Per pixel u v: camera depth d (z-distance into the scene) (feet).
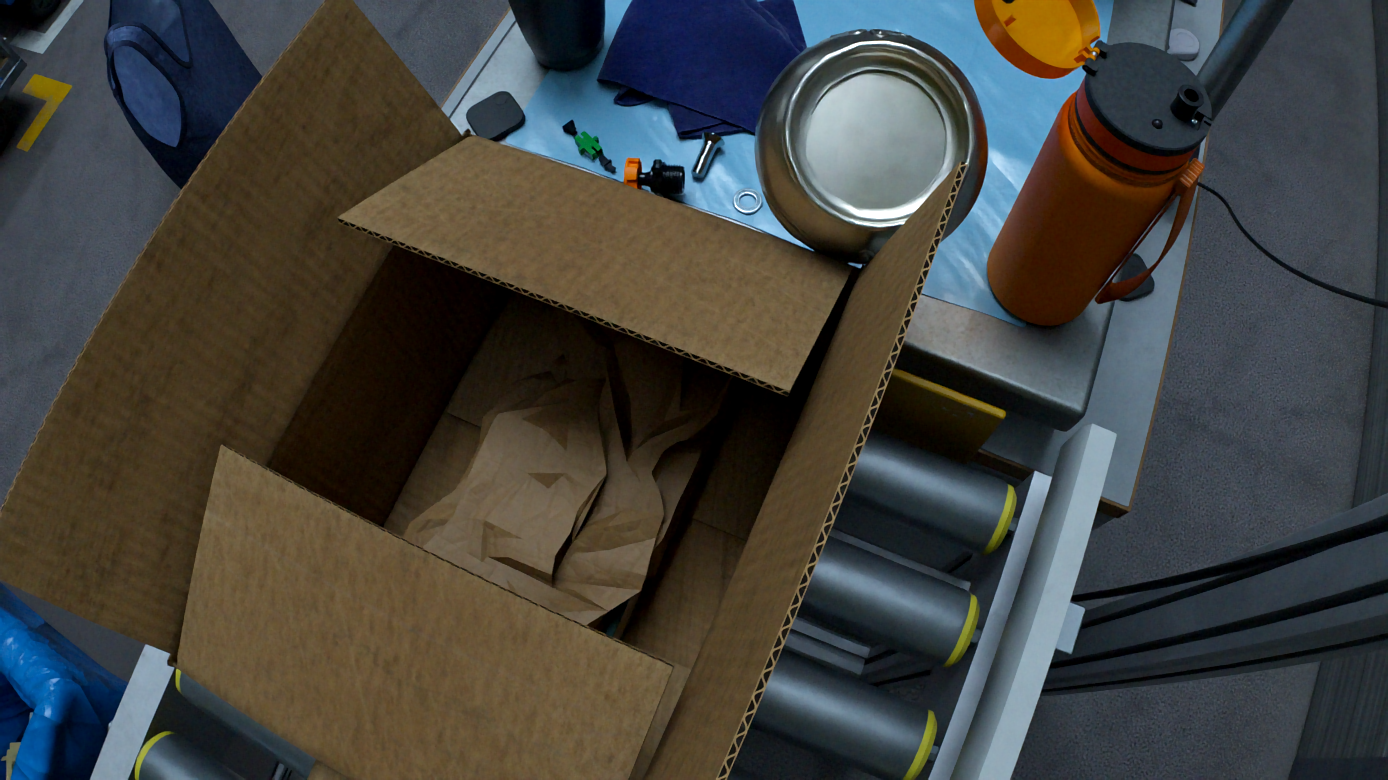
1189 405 4.691
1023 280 1.750
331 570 1.105
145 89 4.641
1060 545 1.431
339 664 1.110
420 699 1.089
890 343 0.964
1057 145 1.433
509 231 1.263
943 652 1.666
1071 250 1.572
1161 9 2.194
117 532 1.067
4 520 0.913
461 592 1.071
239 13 5.920
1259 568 1.831
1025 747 4.124
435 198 1.297
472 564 1.437
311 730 1.124
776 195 1.350
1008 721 1.332
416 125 1.386
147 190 5.399
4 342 5.057
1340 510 4.447
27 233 5.352
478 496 1.463
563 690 1.052
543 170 1.426
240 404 1.215
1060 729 4.145
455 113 2.111
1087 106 1.320
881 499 1.783
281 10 5.895
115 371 1.031
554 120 2.088
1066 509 1.457
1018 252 1.710
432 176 1.347
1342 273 4.953
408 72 1.345
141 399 1.073
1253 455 4.579
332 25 1.201
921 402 1.735
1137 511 4.502
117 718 1.640
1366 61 5.571
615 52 2.094
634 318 1.157
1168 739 4.093
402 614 1.088
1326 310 4.868
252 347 1.215
